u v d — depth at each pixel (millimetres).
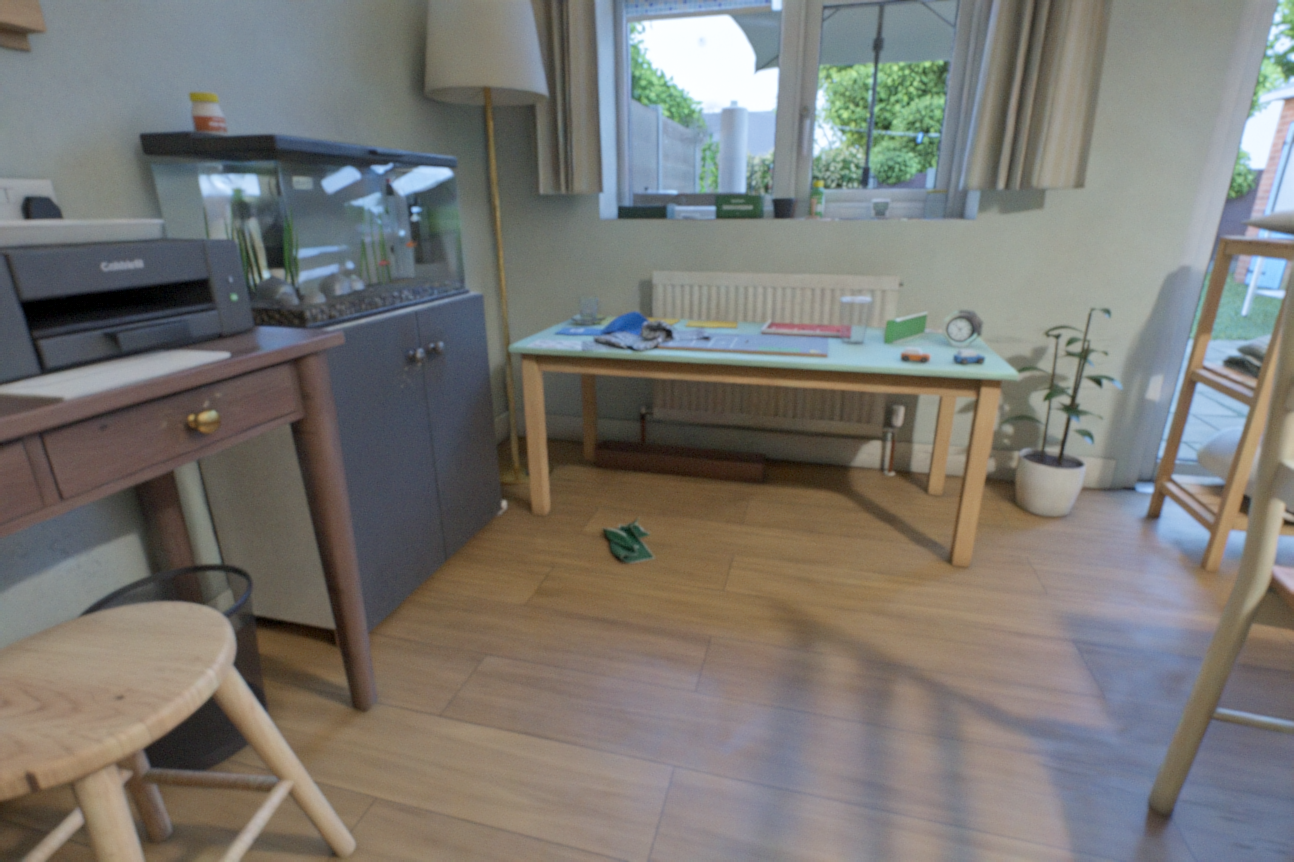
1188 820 1040
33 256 758
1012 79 1929
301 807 925
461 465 1748
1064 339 2150
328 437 1100
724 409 2454
